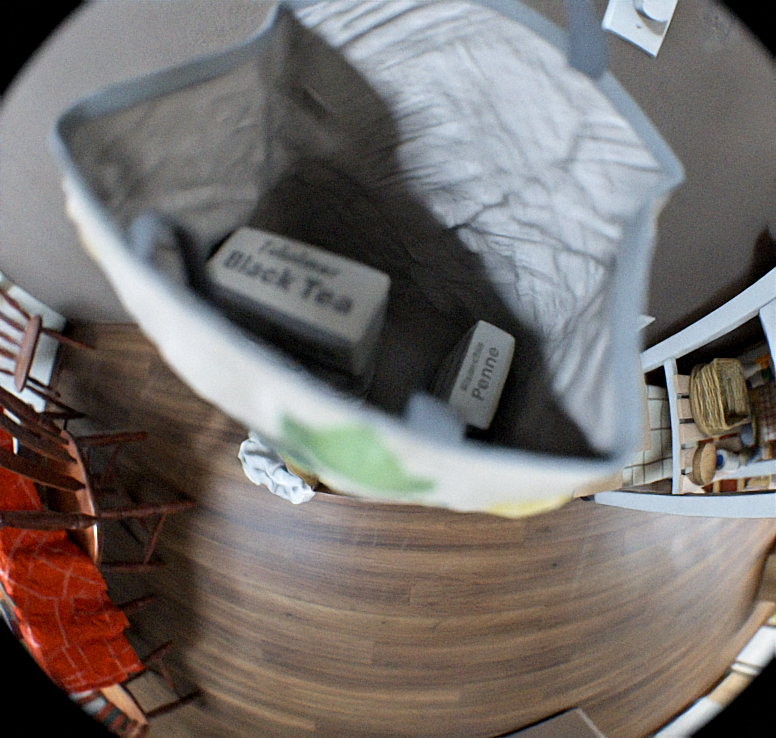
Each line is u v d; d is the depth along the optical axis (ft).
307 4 0.221
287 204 0.944
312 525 2.355
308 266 0.581
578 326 0.587
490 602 2.045
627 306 0.285
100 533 0.975
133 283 0.217
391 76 0.436
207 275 0.298
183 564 2.007
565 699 1.170
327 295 0.563
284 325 0.533
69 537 0.822
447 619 1.982
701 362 2.401
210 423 2.674
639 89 0.377
